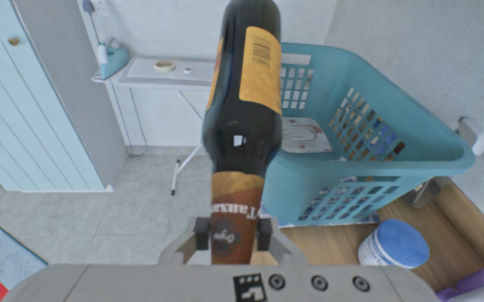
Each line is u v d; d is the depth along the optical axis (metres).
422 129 0.481
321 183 0.385
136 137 1.776
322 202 0.448
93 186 1.445
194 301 0.097
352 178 0.643
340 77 0.779
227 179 0.155
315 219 0.524
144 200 1.574
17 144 1.163
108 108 1.501
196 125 1.750
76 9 1.132
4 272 1.158
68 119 1.091
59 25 1.010
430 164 0.353
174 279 0.105
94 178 1.394
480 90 0.563
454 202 0.602
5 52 0.858
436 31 0.680
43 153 1.221
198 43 1.336
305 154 0.743
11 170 1.285
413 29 0.761
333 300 0.101
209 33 1.303
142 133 1.637
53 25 0.972
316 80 0.819
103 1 1.142
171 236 1.406
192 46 1.344
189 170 1.820
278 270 0.114
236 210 0.149
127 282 0.103
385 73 0.887
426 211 0.625
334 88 0.804
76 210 1.464
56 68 0.997
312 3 1.244
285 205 0.466
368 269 0.117
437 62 0.677
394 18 0.843
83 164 1.304
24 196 1.496
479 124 0.565
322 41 1.393
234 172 0.155
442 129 0.442
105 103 1.458
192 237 0.143
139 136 1.772
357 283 0.109
